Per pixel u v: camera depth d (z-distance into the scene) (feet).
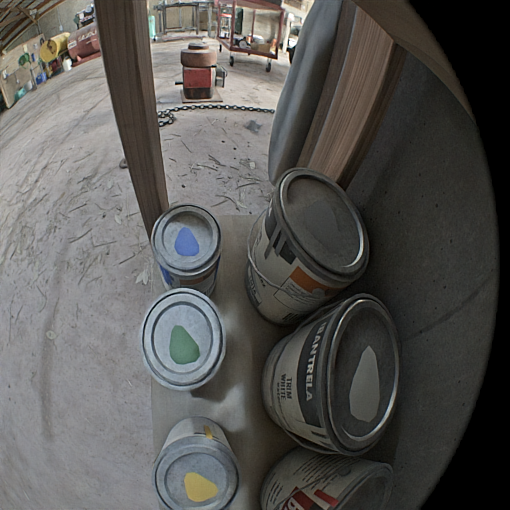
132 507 0.996
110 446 1.278
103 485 1.070
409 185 0.488
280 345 0.985
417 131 0.332
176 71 5.013
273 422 0.901
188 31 13.575
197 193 2.478
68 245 2.154
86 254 2.101
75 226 2.277
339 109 0.671
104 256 2.091
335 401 0.434
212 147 2.925
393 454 0.338
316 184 0.819
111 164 2.785
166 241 0.923
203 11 11.959
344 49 0.719
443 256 0.299
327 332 0.534
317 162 0.988
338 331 0.513
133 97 0.521
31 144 3.596
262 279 0.981
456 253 0.208
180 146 2.932
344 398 0.432
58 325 1.733
